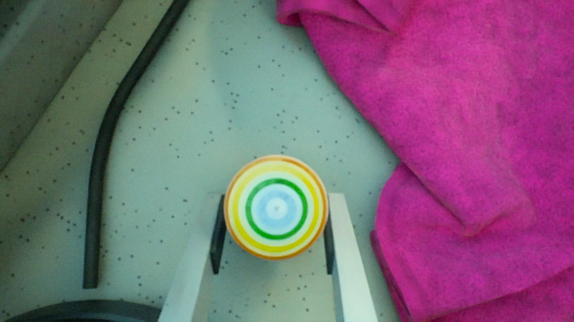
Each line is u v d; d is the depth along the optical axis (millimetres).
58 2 153
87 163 189
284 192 142
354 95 197
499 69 204
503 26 209
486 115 199
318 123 206
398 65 202
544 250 182
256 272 196
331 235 146
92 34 187
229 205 141
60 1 154
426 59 205
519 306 193
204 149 197
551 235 187
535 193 196
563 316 190
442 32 208
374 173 209
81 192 188
